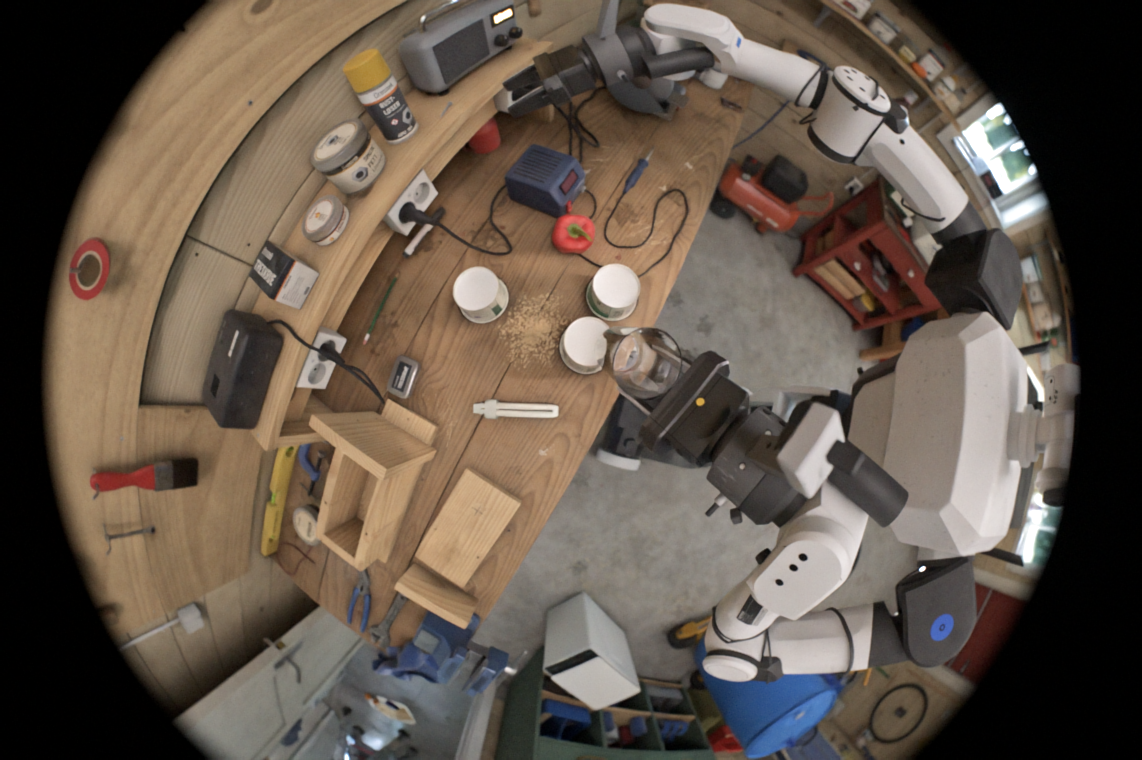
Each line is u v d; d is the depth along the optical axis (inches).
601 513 56.04
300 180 11.89
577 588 54.90
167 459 7.67
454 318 22.60
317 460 21.26
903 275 33.37
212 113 3.51
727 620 9.84
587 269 22.81
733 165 48.44
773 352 58.00
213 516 12.01
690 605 54.27
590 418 22.07
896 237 28.55
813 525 6.06
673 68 9.45
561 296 22.67
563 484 21.76
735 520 8.74
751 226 60.06
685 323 58.42
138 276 3.86
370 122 13.64
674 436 10.50
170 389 8.08
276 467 19.77
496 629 54.10
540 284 22.74
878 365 11.77
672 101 19.17
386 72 8.84
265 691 10.65
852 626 6.47
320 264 13.27
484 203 23.27
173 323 7.39
